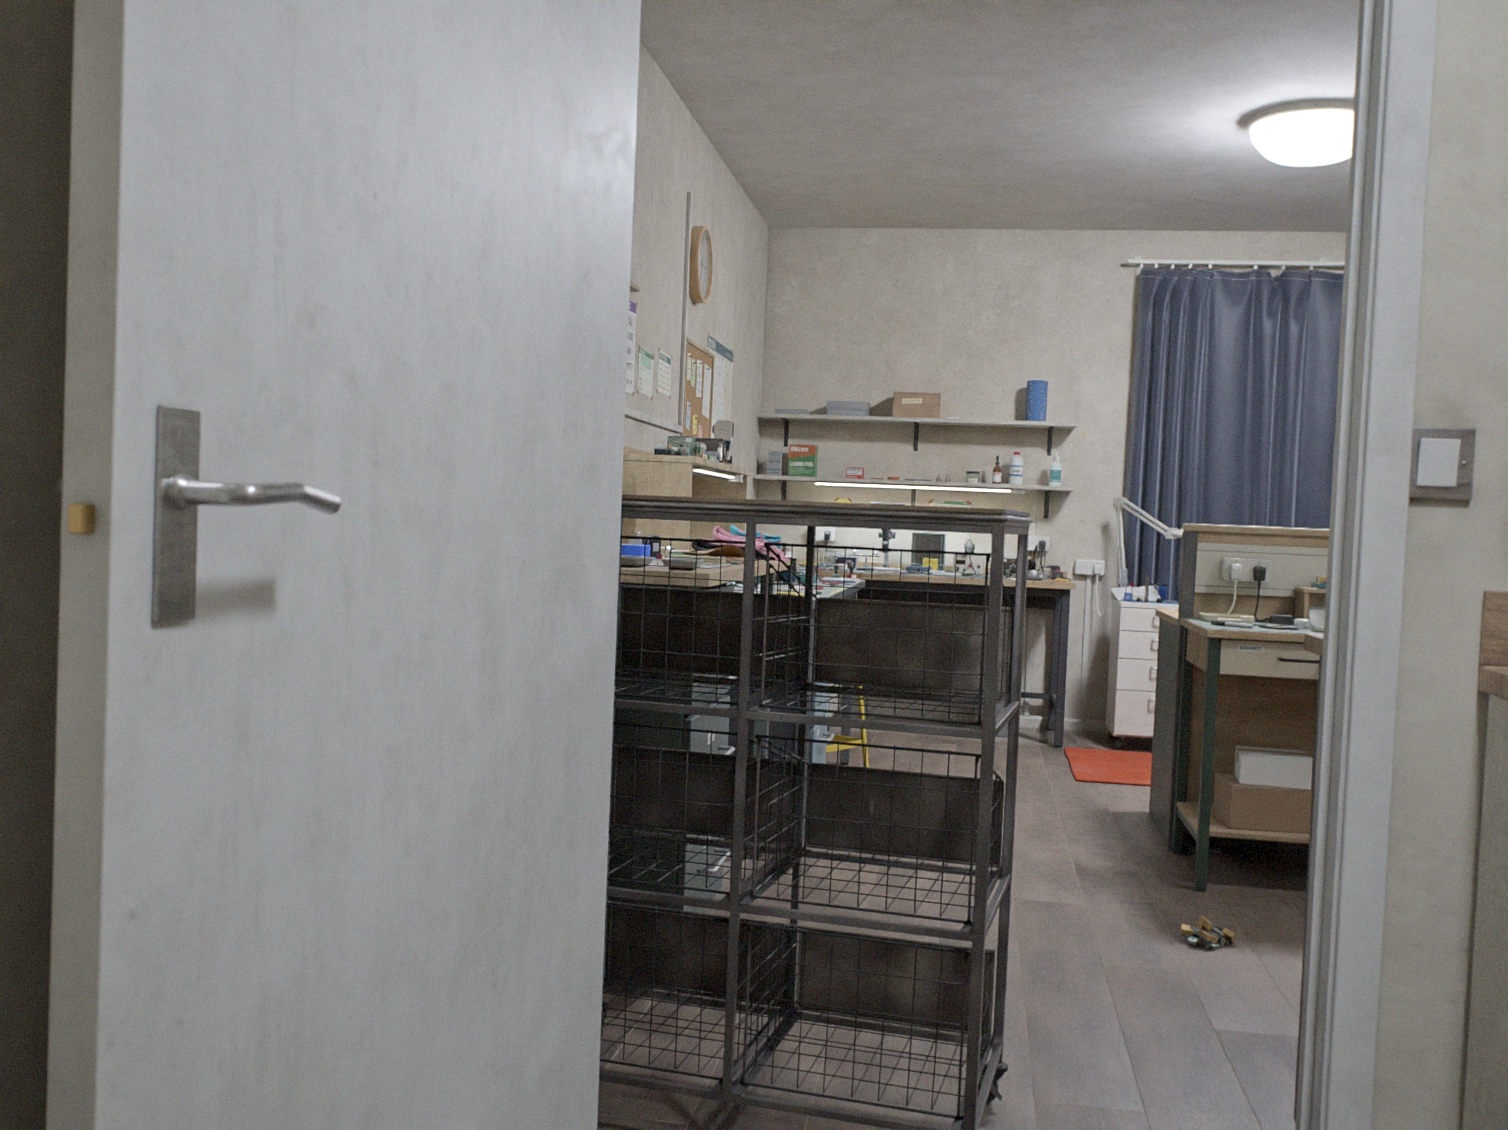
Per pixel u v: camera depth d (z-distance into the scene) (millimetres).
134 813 953
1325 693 1754
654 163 4793
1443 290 1677
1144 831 4802
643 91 4597
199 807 1021
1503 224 1665
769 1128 2338
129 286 923
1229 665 3988
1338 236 6899
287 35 1077
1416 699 1695
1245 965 3343
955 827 2492
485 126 1406
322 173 1132
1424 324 1682
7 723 1101
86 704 926
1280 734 4473
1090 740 6848
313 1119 1190
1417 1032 1706
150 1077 983
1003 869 2454
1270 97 4842
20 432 1099
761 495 7394
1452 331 1677
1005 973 2457
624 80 1770
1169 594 6991
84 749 927
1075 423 6941
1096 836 4691
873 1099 2474
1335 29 4174
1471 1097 1654
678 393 5348
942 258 7209
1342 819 1713
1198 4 4024
